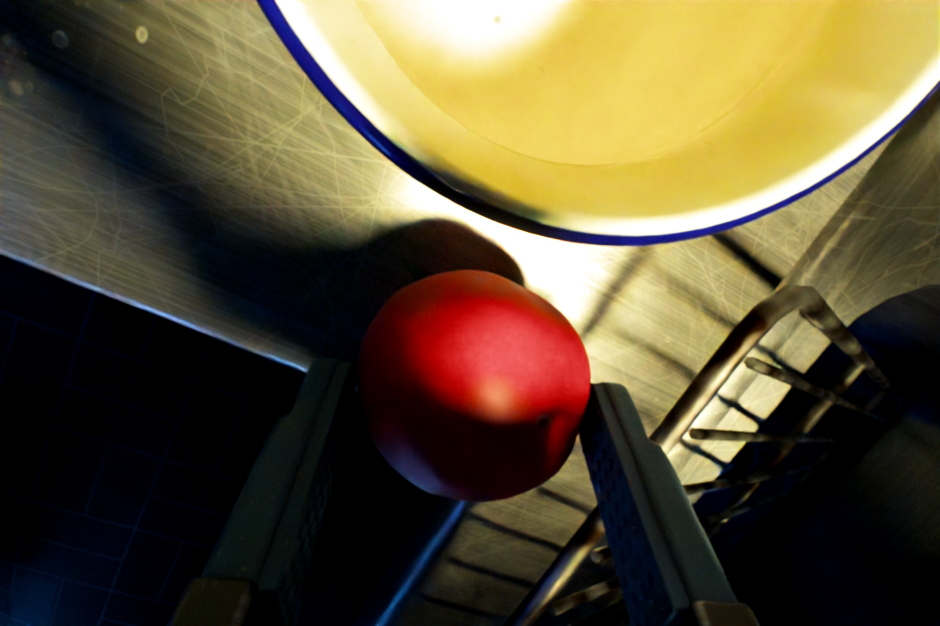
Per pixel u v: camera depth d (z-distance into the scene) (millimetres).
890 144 153
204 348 1071
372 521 344
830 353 402
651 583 79
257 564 69
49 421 1082
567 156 116
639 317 164
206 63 118
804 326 173
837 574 423
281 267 140
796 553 458
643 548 82
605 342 166
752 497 456
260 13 116
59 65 113
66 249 129
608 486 100
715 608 71
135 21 112
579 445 182
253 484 80
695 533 83
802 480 345
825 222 161
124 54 115
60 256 130
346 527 408
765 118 58
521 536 196
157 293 137
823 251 161
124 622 1342
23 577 1235
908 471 409
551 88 124
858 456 446
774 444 433
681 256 158
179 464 1174
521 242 148
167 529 1242
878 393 325
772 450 436
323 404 100
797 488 326
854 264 166
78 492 1162
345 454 573
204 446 1165
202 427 1145
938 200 161
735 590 491
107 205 127
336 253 141
